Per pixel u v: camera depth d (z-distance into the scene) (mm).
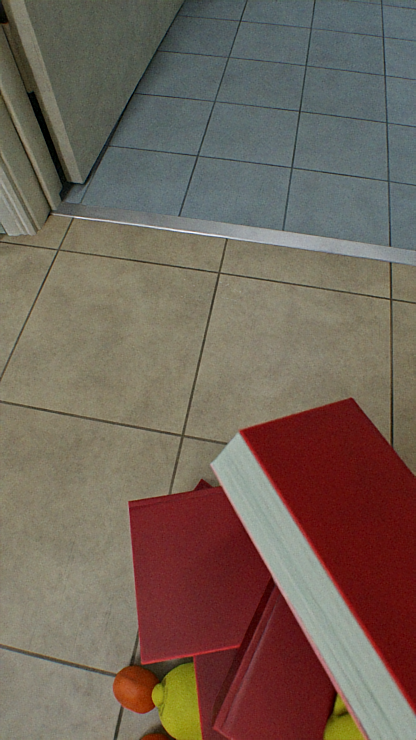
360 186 818
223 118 915
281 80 983
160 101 945
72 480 565
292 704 277
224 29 1094
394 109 934
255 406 613
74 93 706
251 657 289
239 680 283
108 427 599
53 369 640
